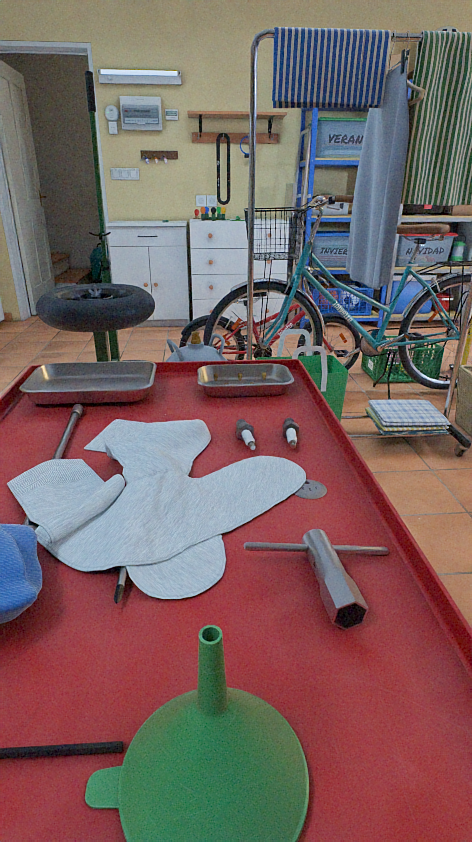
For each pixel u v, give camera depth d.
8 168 4.097
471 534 1.679
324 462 0.568
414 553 0.403
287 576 0.399
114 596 0.368
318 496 0.502
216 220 3.926
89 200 5.940
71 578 0.396
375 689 0.308
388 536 0.446
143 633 0.347
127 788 0.246
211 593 0.382
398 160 1.601
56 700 0.301
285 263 3.948
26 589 0.340
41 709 0.296
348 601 0.341
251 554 0.423
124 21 3.582
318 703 0.300
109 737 0.281
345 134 3.644
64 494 0.496
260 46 3.712
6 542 0.367
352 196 2.126
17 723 0.288
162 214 4.157
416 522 1.739
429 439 2.325
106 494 0.456
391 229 1.688
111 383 0.777
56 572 0.402
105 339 2.037
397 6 3.674
